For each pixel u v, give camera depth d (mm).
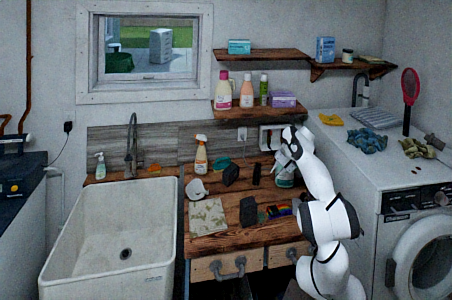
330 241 847
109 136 1672
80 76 1605
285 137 1269
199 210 1402
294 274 1743
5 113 1554
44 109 1595
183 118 1772
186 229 1299
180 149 1772
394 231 1192
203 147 1678
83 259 1446
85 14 1587
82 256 1462
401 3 1888
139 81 1795
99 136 1660
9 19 1525
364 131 1533
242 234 1286
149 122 1728
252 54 1673
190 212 1387
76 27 1581
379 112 1801
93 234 1582
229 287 1614
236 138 1848
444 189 1216
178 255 1831
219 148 1828
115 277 1111
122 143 1692
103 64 1745
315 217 868
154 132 1728
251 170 1736
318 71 1830
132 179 1636
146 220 1643
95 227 1583
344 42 1982
